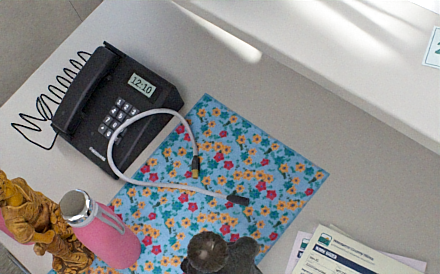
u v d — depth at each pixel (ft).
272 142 3.987
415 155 3.747
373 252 3.512
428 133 2.711
